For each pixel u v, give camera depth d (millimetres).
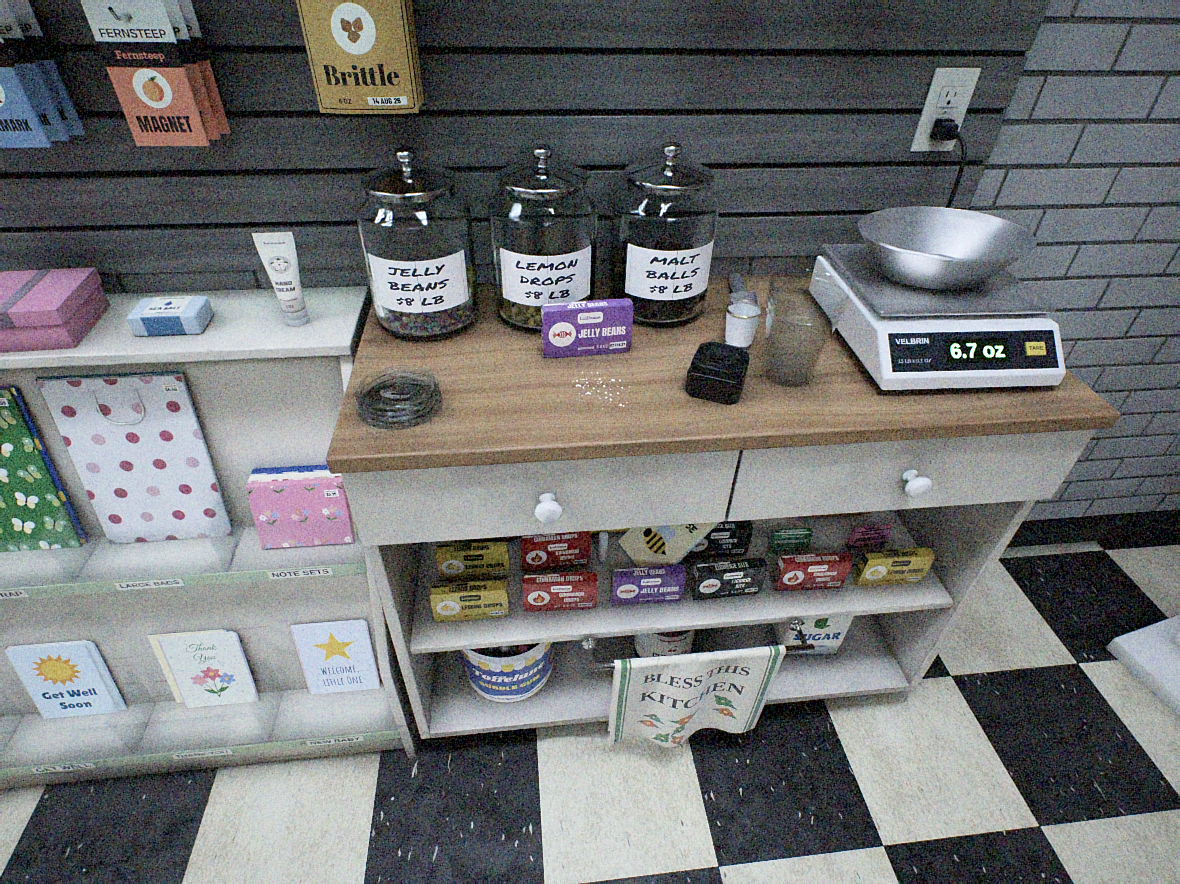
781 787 1251
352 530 1110
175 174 929
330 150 923
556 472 805
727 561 1119
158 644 1175
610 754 1292
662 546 1177
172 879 1112
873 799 1238
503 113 929
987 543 1065
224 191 941
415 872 1128
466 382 858
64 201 926
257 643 1206
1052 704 1395
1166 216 1158
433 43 856
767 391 858
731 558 1221
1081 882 1140
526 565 1173
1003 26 921
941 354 843
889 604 1148
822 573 1140
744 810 1218
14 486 1032
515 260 886
